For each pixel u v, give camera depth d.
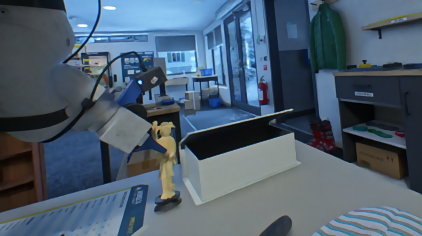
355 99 1.737
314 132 2.529
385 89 1.508
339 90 1.877
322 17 2.476
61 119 0.321
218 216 0.426
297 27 4.341
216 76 6.760
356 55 2.271
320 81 2.782
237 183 0.517
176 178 0.597
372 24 1.919
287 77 4.173
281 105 3.893
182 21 6.498
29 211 0.505
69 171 2.646
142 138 0.393
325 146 2.386
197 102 5.900
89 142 3.830
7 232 0.438
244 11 4.782
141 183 0.586
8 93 0.272
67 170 2.682
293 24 4.299
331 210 0.413
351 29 2.300
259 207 0.441
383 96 1.525
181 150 0.591
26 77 0.275
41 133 0.312
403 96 1.404
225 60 6.129
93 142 3.806
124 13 5.150
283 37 4.179
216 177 0.492
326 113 2.732
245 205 0.452
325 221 0.386
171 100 2.037
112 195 0.540
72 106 0.345
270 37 3.864
